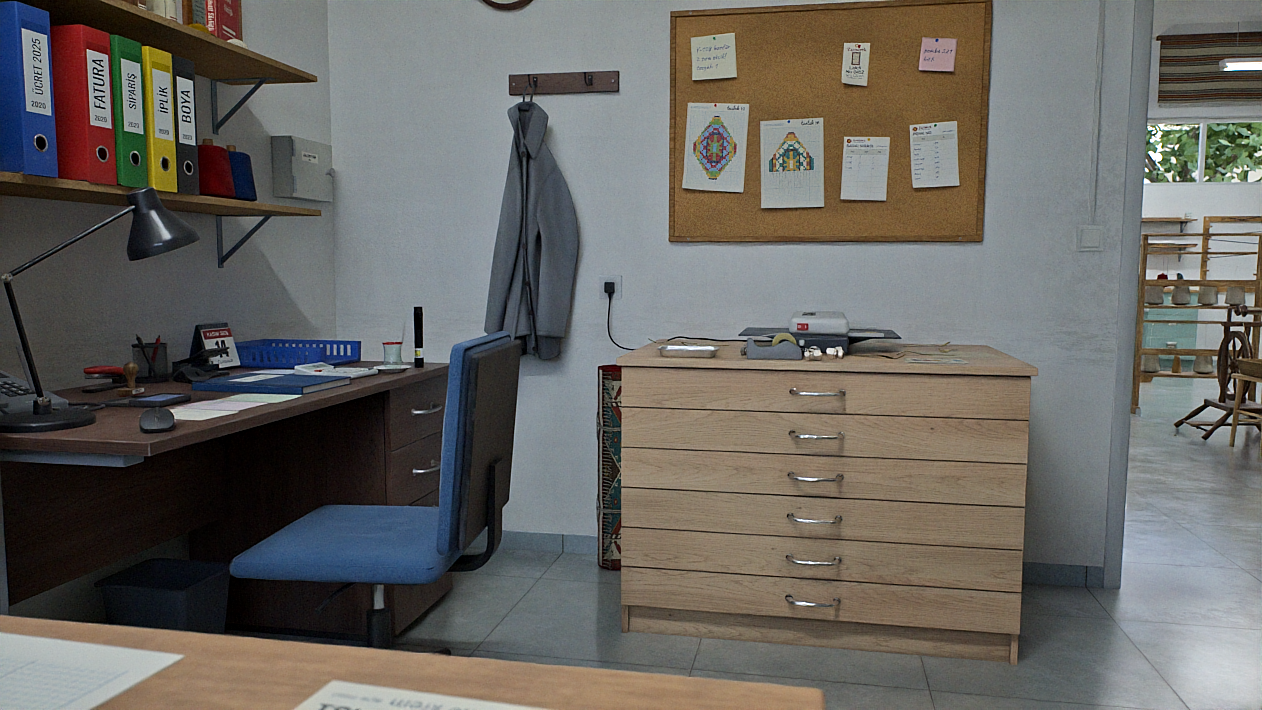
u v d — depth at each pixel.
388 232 3.411
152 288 2.518
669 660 2.459
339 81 3.392
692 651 2.517
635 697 0.396
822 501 2.478
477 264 3.357
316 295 3.344
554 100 3.245
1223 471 4.821
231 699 0.392
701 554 2.556
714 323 3.211
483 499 1.958
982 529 2.405
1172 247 10.133
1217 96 10.041
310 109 3.277
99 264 2.330
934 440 2.407
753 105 3.103
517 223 3.092
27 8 1.739
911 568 2.449
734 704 0.390
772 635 2.572
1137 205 2.906
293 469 2.539
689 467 2.539
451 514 1.825
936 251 3.047
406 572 1.817
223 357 2.632
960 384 2.381
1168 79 10.118
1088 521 3.035
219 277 2.799
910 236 3.038
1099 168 2.928
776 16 3.061
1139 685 2.323
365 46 3.360
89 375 2.146
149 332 2.511
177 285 2.616
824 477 2.471
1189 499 4.225
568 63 3.223
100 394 2.121
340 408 2.494
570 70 3.224
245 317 2.931
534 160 3.131
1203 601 2.918
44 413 1.694
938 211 3.021
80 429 1.664
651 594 2.595
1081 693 2.278
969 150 2.985
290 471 2.542
